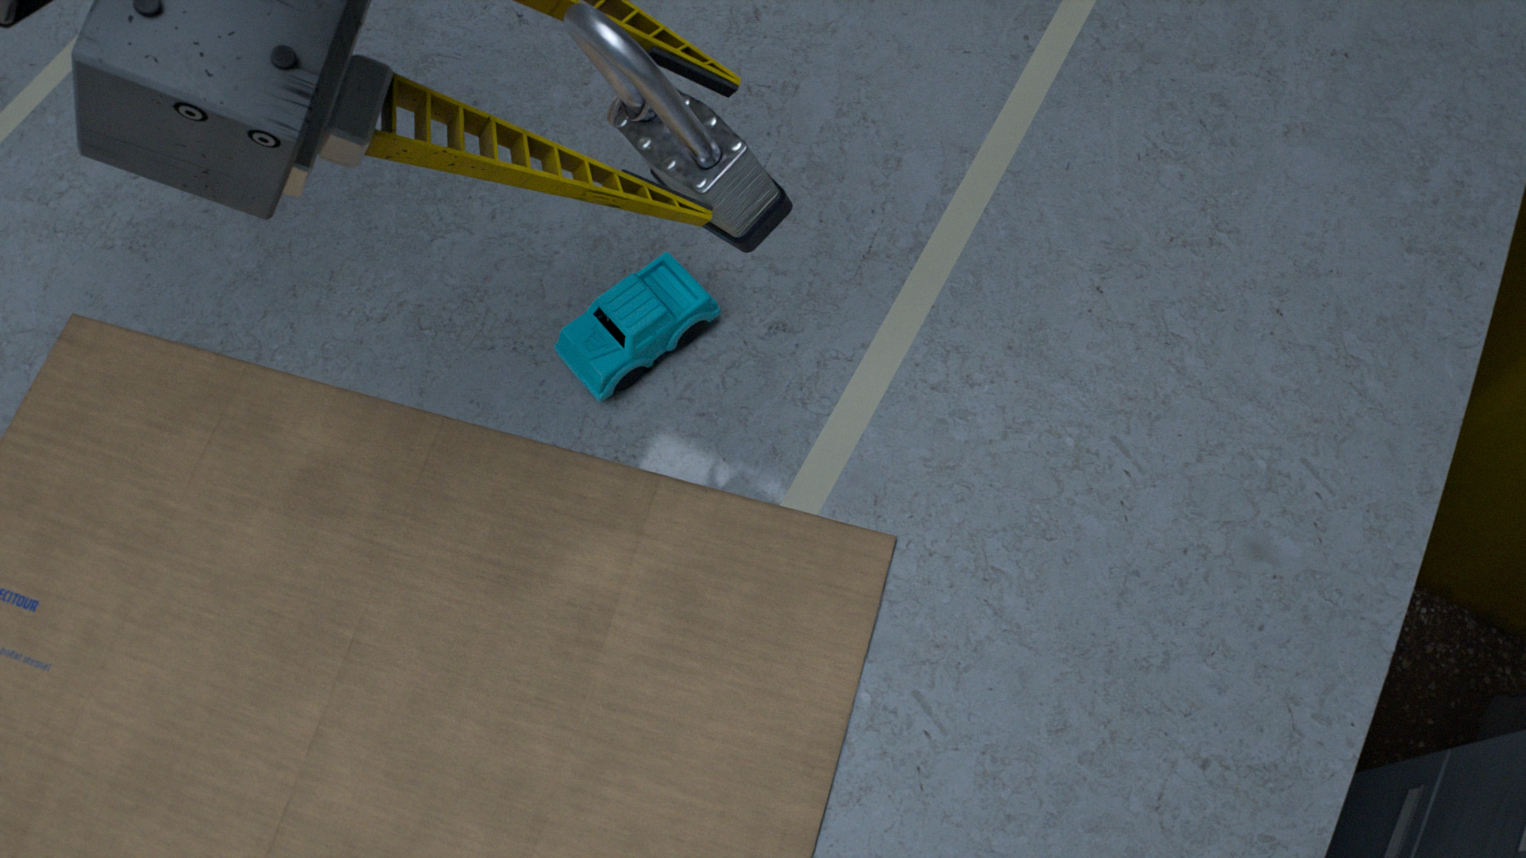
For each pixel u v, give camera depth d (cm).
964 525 52.3
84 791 47.1
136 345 56.2
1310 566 51.3
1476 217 59.1
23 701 48.8
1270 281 57.5
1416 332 56.2
